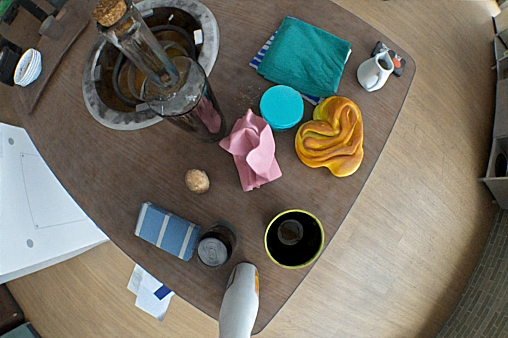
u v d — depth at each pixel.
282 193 0.390
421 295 1.052
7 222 0.379
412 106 1.143
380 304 1.054
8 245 0.350
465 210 1.092
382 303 1.054
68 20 0.424
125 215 0.386
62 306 1.036
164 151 0.396
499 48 1.086
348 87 0.405
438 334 0.994
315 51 0.397
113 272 1.069
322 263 1.078
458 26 1.213
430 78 1.160
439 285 1.054
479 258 1.061
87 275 1.063
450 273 1.060
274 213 0.387
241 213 0.387
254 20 0.417
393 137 1.128
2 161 0.418
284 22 0.407
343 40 0.391
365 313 1.050
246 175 0.386
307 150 0.359
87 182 0.391
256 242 0.384
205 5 0.421
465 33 1.209
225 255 0.283
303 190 0.390
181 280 0.377
